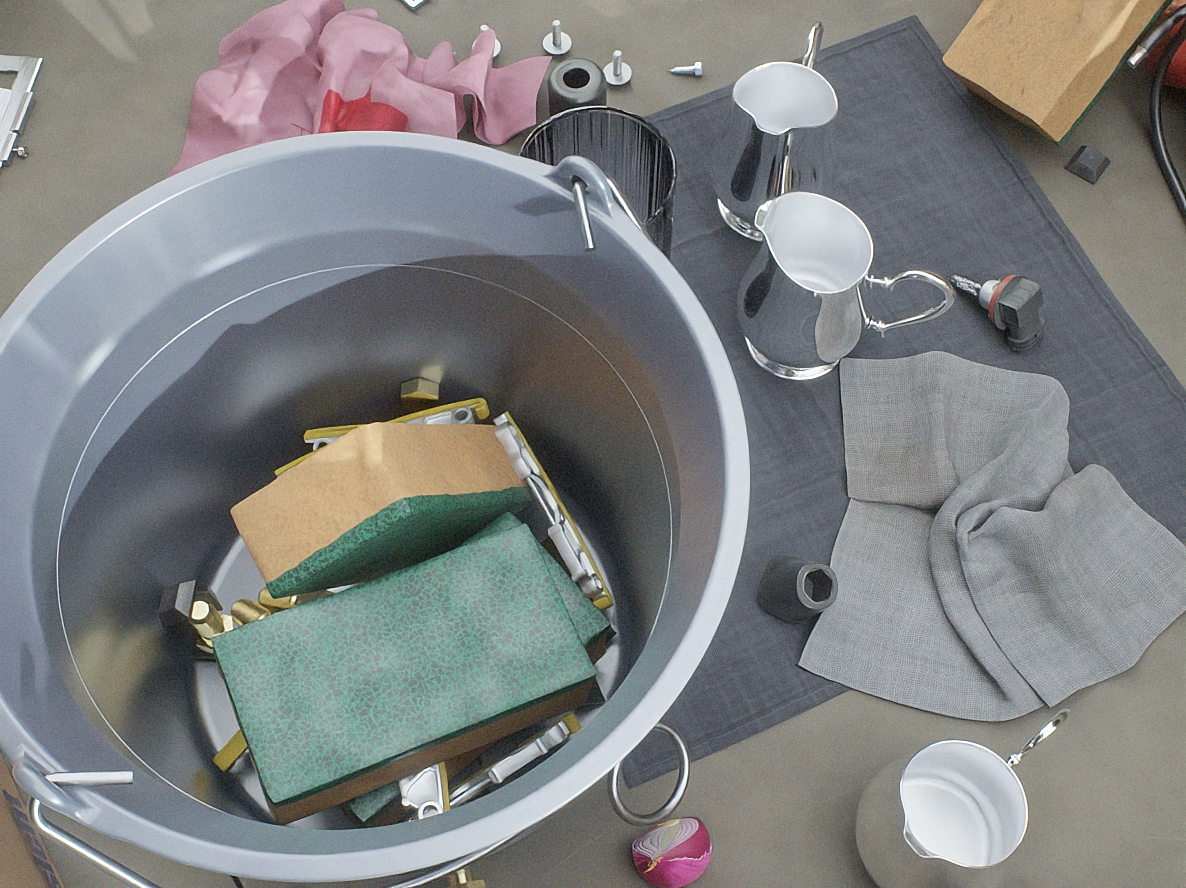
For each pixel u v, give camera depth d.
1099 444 0.832
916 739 0.762
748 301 0.810
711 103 0.934
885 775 0.696
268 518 0.652
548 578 0.673
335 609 0.654
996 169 0.911
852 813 0.746
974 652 0.770
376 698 0.639
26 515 0.610
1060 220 0.895
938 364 0.841
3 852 0.653
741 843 0.740
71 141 0.926
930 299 0.871
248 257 0.668
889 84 0.940
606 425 0.712
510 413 0.780
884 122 0.927
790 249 0.847
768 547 0.806
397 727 0.634
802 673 0.776
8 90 0.936
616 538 0.775
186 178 0.636
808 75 0.834
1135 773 0.754
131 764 0.566
